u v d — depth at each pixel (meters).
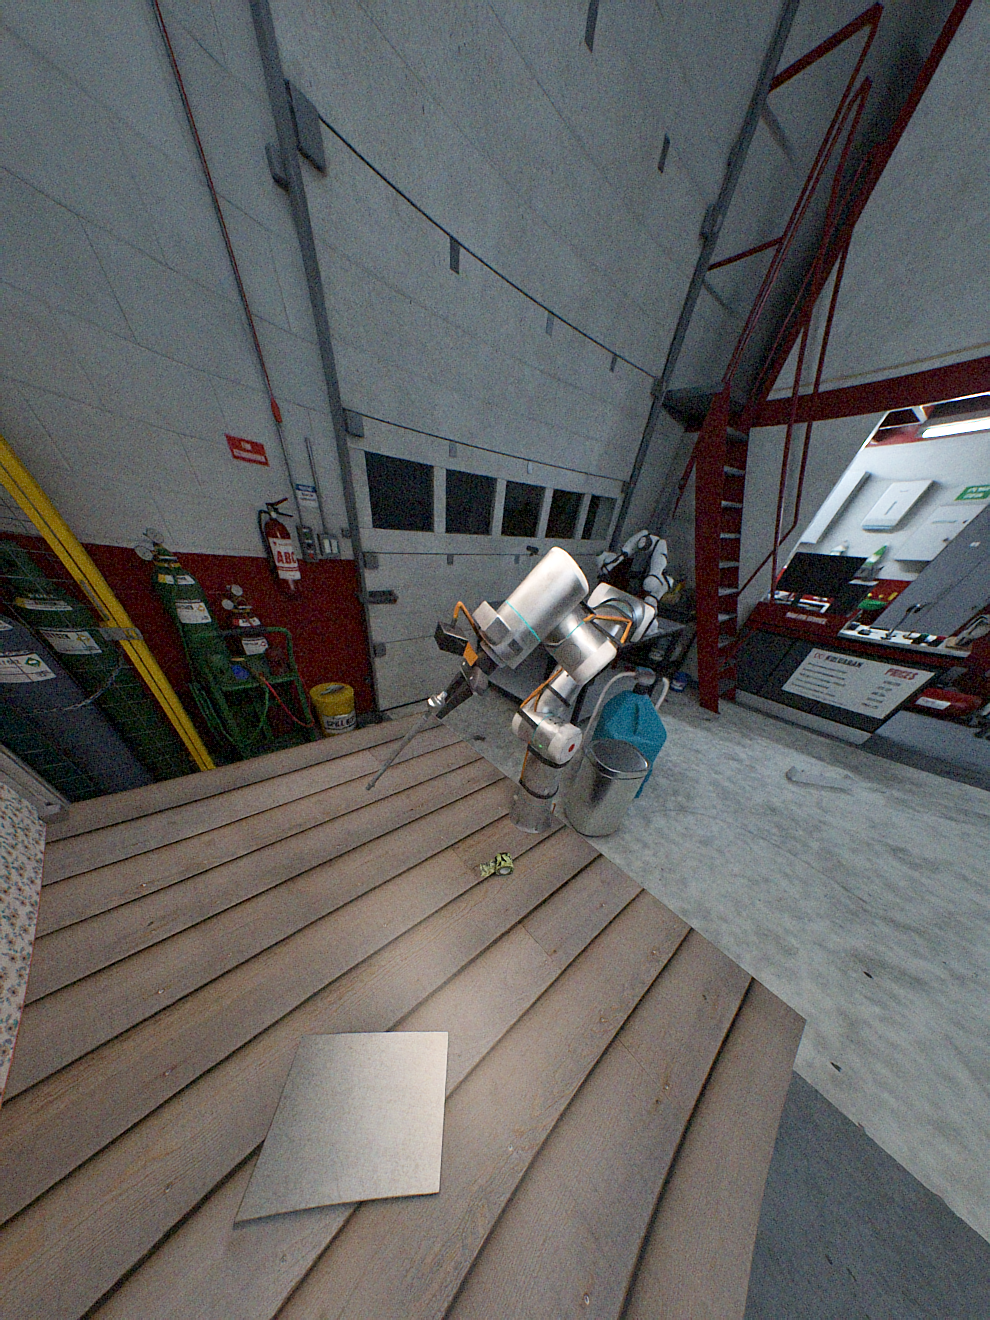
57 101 1.355
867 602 4.682
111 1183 0.587
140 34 1.396
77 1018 0.721
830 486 3.342
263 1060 0.685
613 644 0.717
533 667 3.735
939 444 4.165
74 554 1.275
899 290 2.970
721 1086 0.740
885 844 2.499
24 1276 0.544
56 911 0.863
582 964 0.884
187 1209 0.570
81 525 1.637
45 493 1.561
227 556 1.945
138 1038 0.700
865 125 3.543
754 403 3.498
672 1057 0.762
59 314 1.443
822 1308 1.063
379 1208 0.577
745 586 3.764
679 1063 0.756
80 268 1.436
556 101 2.026
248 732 2.249
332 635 2.515
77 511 1.616
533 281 2.247
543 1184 0.611
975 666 4.258
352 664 2.734
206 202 1.525
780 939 1.825
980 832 2.722
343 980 0.796
